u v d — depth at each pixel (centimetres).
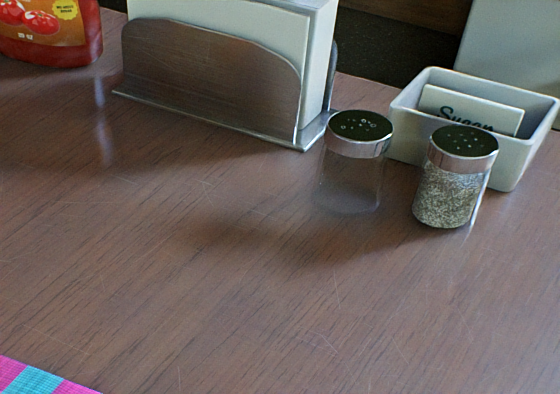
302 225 54.2
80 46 65.1
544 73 170.4
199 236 53.1
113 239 52.6
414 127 56.6
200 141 60.4
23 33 64.6
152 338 46.9
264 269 51.1
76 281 49.9
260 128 60.5
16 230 52.9
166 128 61.4
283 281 50.5
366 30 214.6
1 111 62.3
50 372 44.9
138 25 58.7
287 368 45.6
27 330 47.0
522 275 51.5
